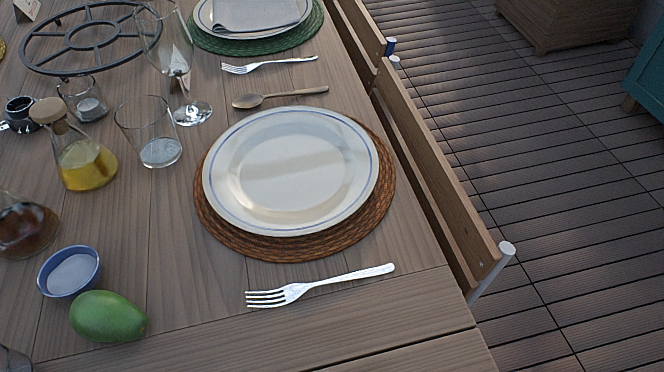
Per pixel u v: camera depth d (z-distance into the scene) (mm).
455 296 538
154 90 833
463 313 524
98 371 493
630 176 1623
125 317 492
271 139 712
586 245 1437
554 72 2056
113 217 636
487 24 2353
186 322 527
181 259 586
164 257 588
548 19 1993
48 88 848
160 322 528
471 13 2433
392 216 621
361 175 639
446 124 1842
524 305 1307
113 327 483
